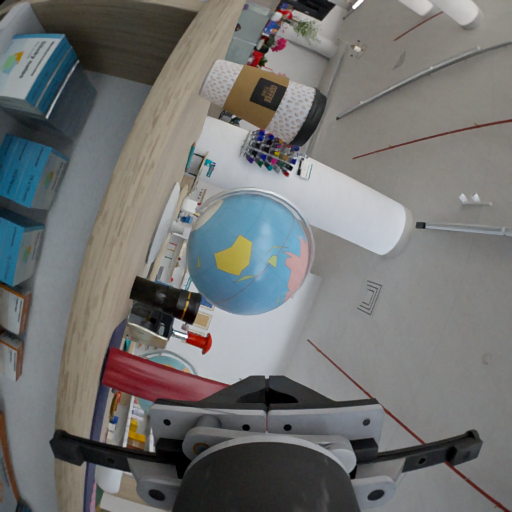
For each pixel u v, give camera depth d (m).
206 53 0.237
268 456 0.084
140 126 0.235
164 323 0.531
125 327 0.500
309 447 0.092
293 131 0.308
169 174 0.386
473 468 2.482
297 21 3.691
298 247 0.545
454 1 3.764
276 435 0.096
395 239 5.251
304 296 7.825
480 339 3.256
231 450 0.089
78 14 0.249
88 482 0.320
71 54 0.278
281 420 0.119
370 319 5.576
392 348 4.767
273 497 0.066
